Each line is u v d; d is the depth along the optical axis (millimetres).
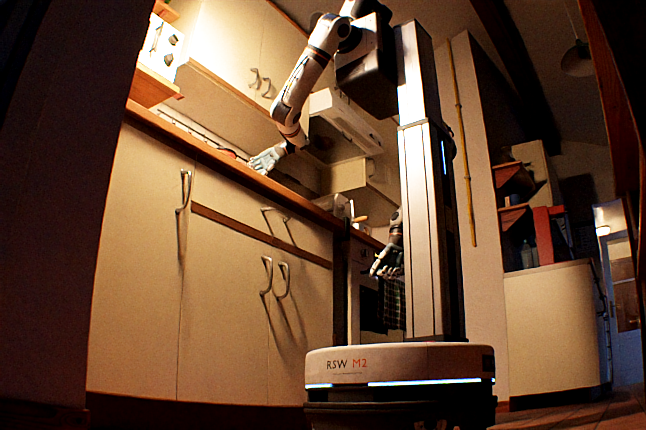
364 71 1597
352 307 2172
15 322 650
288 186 2960
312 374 1240
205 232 1515
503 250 3246
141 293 1255
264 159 2000
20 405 606
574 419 1467
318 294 1971
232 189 1663
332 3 3337
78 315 759
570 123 5148
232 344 1508
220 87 2122
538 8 3513
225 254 1572
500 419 2074
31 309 682
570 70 3075
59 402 680
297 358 1769
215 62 2089
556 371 2721
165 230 1376
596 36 1026
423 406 1068
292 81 1620
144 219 1317
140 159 1342
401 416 1067
